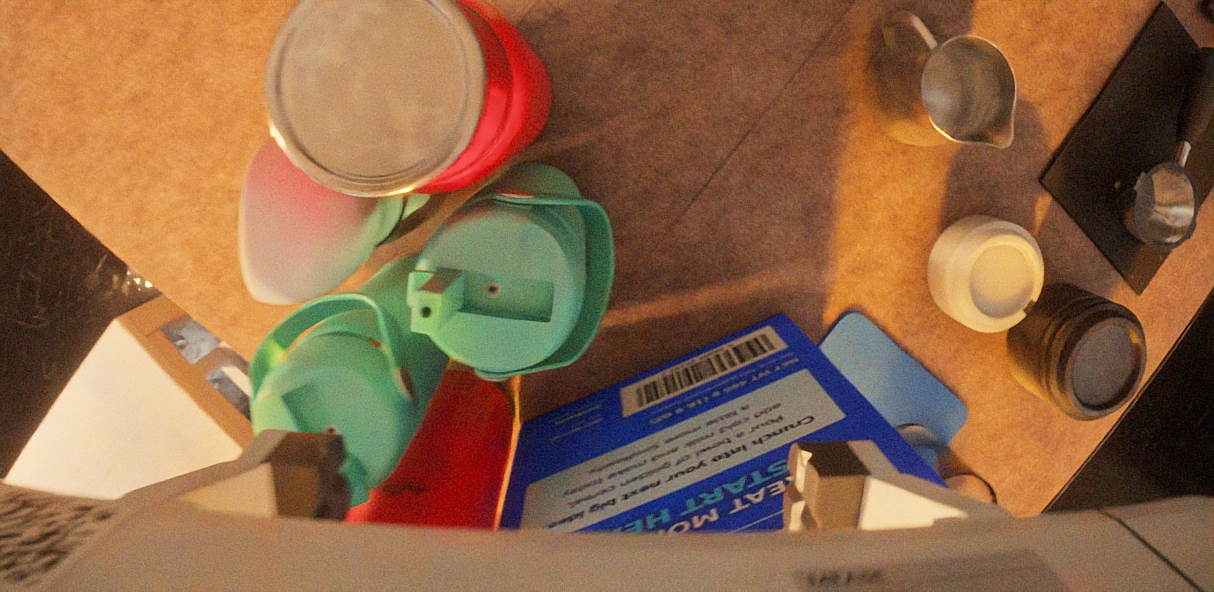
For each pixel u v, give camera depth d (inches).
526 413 23.19
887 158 21.89
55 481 25.85
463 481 16.20
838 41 21.12
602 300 14.80
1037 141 21.89
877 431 14.06
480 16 11.03
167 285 21.97
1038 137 21.87
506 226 12.32
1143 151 21.85
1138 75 21.30
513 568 3.13
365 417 12.91
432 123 8.90
